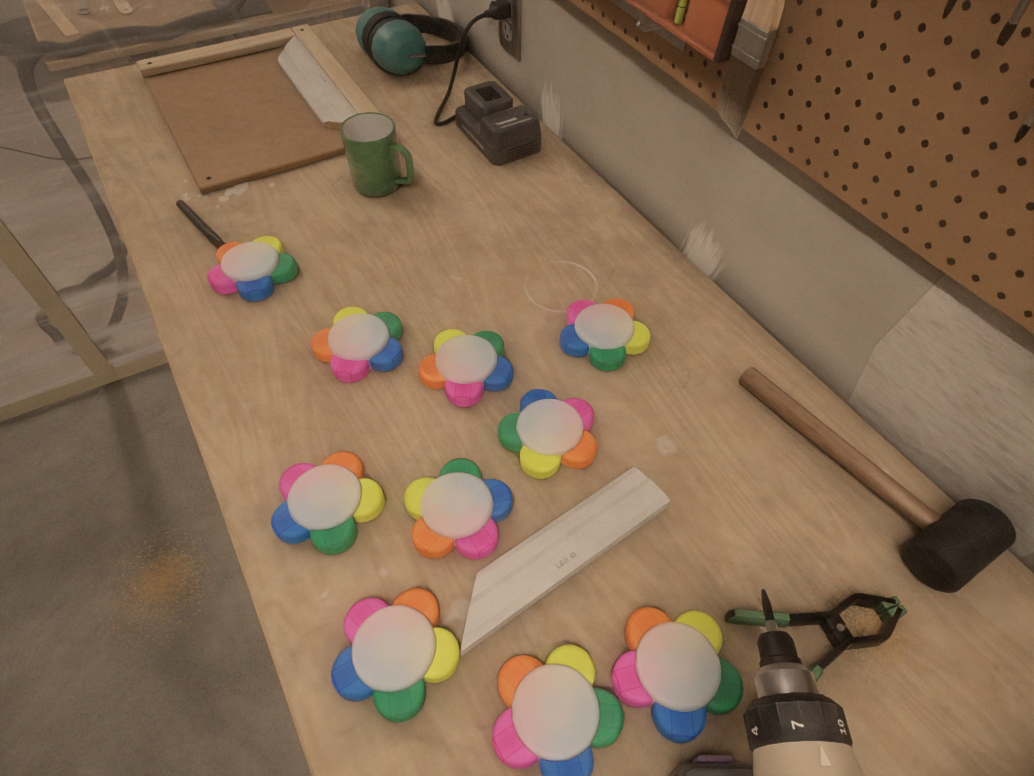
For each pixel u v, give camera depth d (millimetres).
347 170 1103
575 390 835
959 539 658
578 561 683
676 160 933
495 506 714
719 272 947
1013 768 594
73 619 1560
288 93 1217
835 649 629
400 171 1062
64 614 1567
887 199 652
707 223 928
